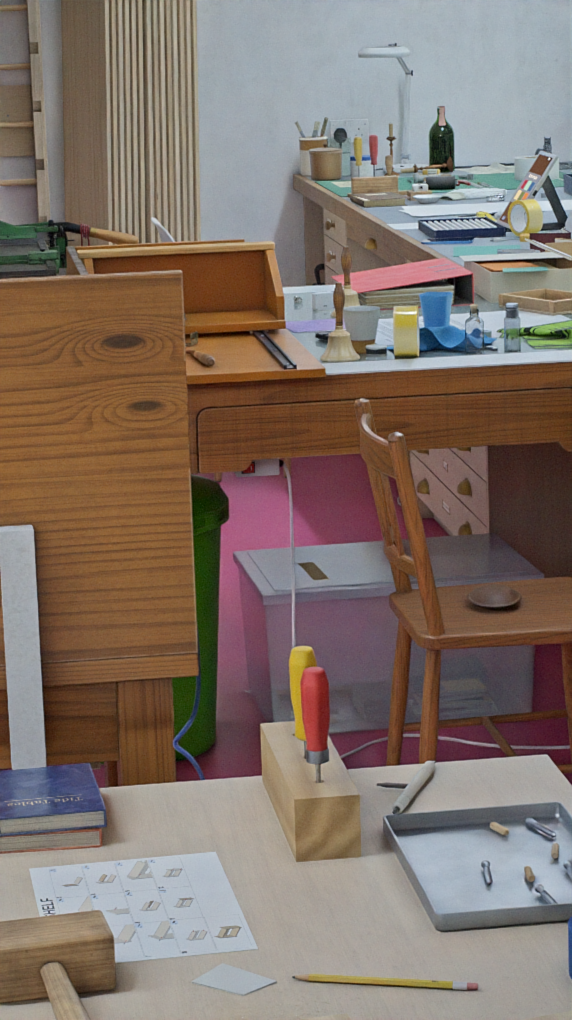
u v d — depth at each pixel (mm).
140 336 2982
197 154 9313
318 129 9530
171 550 3041
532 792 2898
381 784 2920
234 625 6590
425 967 2413
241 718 5793
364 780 2958
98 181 9308
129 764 3121
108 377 2987
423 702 4787
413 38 9565
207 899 2603
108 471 3010
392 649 6318
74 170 9397
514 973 2393
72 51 9315
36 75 9282
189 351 5276
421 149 9657
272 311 5594
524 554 6669
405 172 9386
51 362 2974
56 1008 2267
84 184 9367
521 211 7353
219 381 5037
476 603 4895
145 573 3042
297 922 2535
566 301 5797
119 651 3058
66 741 3110
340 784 2729
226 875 2670
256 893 2616
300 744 2870
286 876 2661
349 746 5565
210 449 5107
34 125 9319
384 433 5151
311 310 5998
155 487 3022
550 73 9665
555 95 9685
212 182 9573
